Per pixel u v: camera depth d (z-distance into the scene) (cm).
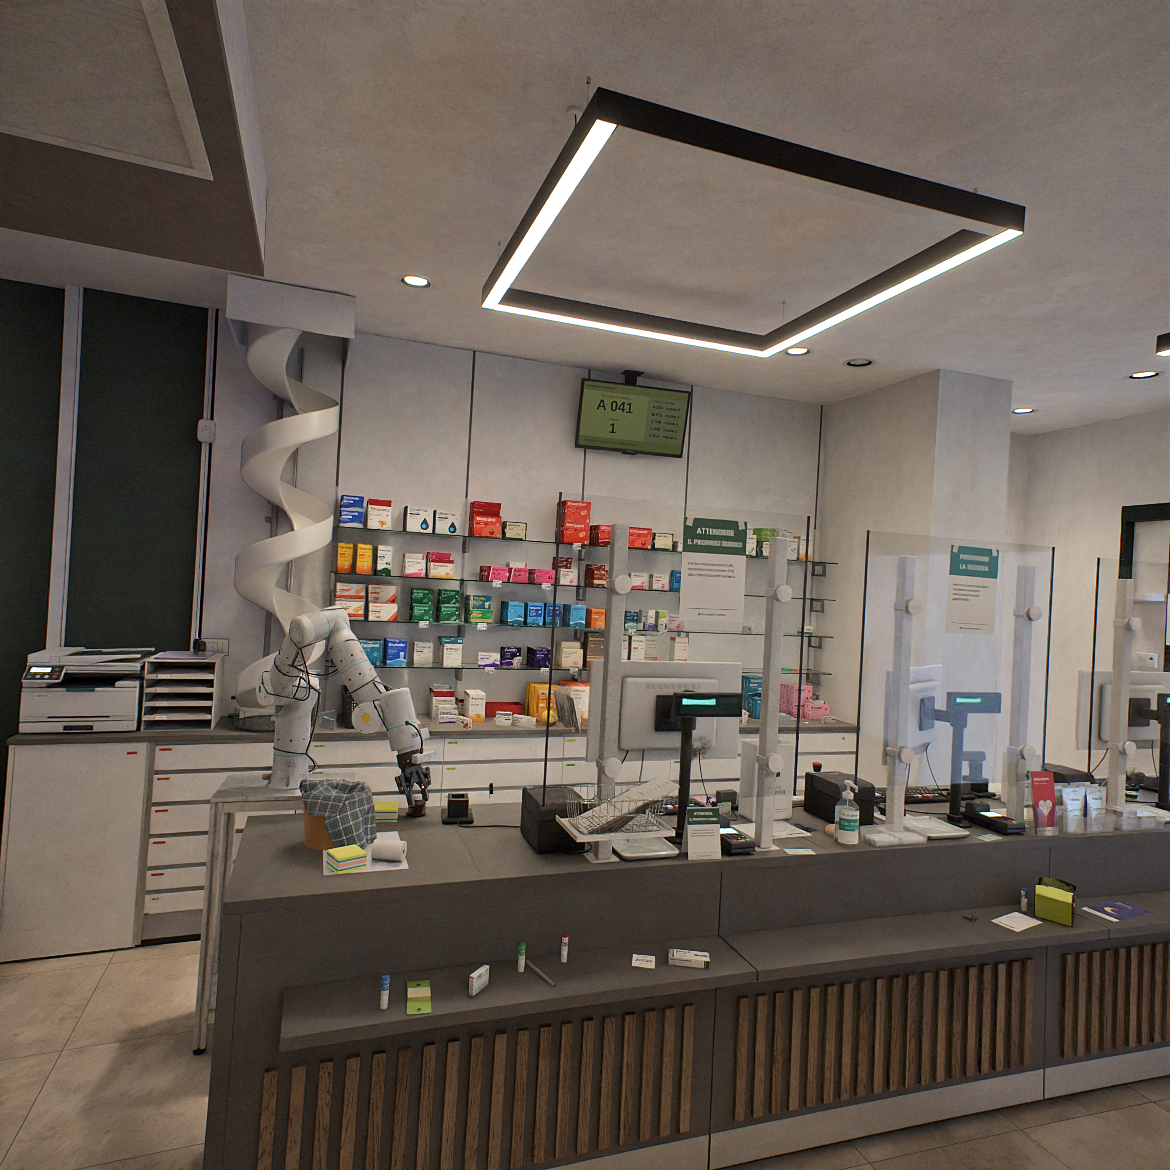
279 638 397.5
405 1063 186.8
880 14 171.6
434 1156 190.8
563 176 206.0
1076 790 268.4
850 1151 237.6
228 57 159.9
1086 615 521.9
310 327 350.2
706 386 478.5
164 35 146.9
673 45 183.7
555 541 439.6
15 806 320.7
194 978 314.5
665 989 189.1
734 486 487.0
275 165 247.7
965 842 247.8
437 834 225.6
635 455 463.7
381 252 307.8
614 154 229.6
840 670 482.9
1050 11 169.5
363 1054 184.7
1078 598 527.8
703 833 218.6
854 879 232.4
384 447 414.0
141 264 336.9
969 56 183.4
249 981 176.1
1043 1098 258.2
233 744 347.5
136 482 377.8
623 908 207.0
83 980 310.4
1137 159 221.8
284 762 281.2
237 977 175.2
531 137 223.4
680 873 212.5
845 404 492.7
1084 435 530.7
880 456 459.3
